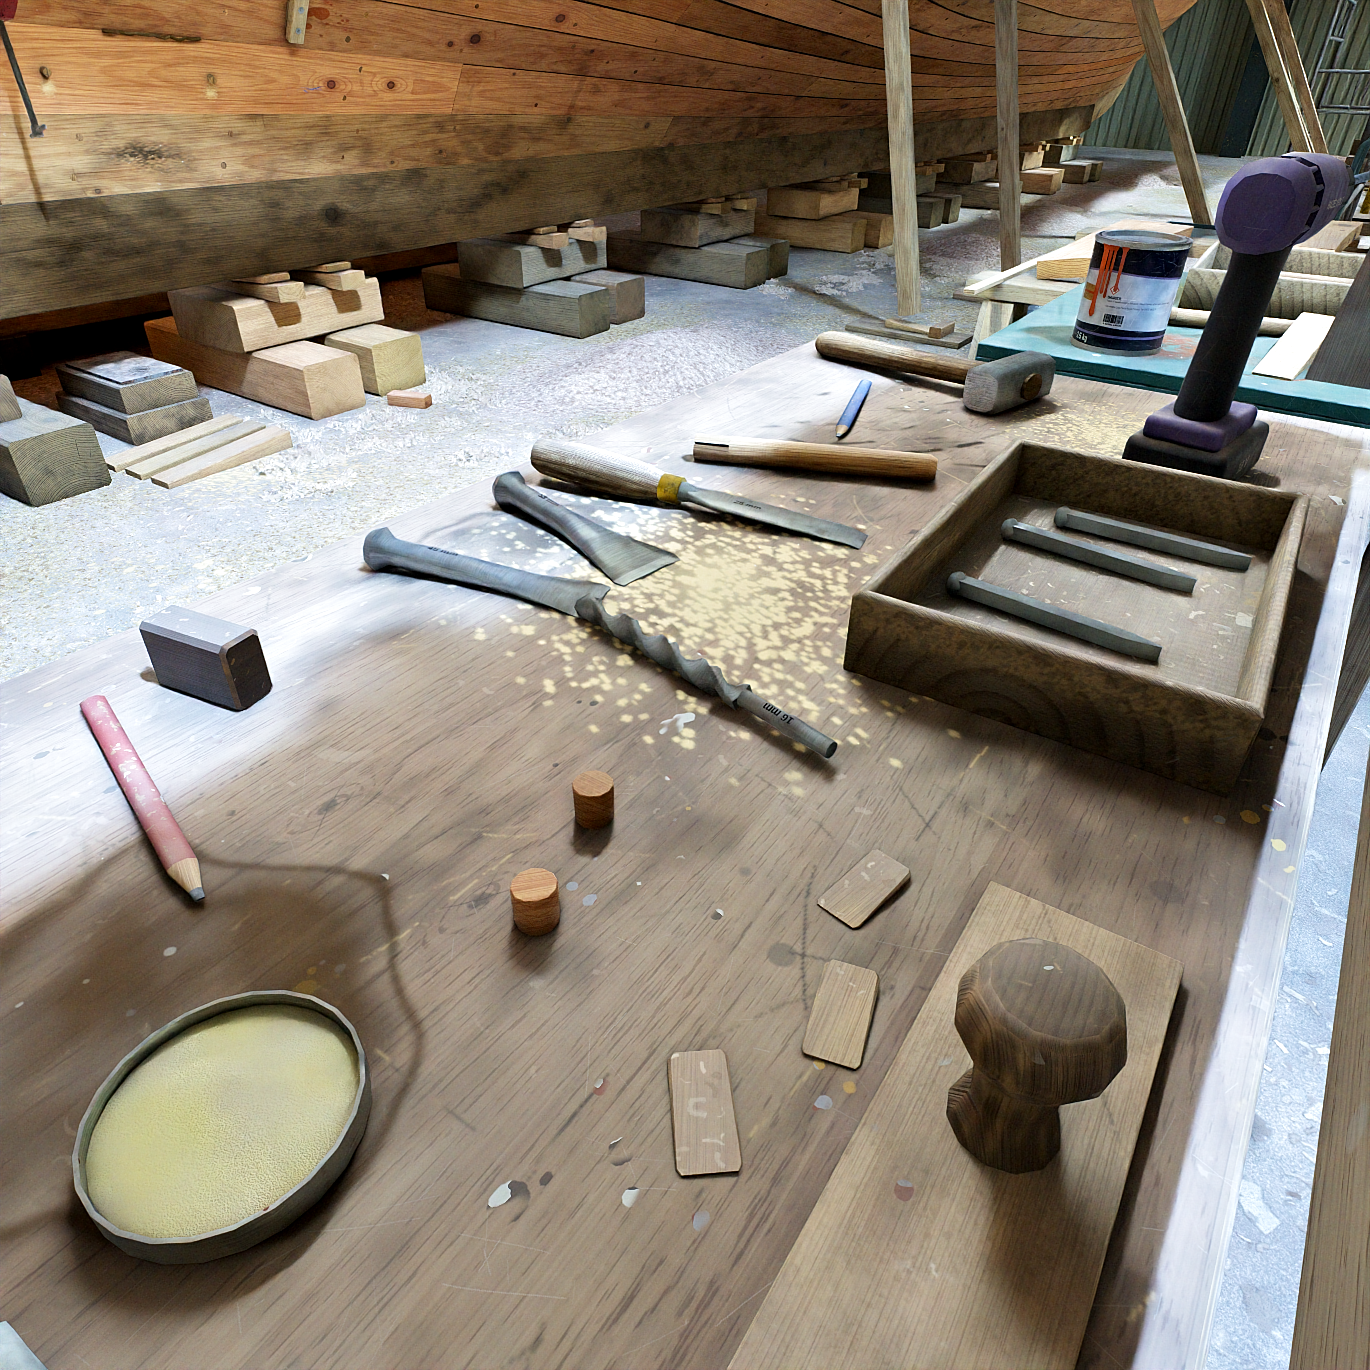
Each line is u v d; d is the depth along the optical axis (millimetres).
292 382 3389
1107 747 457
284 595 584
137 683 501
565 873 390
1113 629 528
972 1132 284
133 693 493
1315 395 1044
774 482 752
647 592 593
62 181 2796
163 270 3115
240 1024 318
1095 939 355
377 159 3610
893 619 490
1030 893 385
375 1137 294
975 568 611
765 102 5219
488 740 465
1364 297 240
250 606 572
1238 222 649
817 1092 310
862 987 340
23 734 462
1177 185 10503
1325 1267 187
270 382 3471
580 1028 328
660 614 572
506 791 433
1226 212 651
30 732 464
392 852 399
